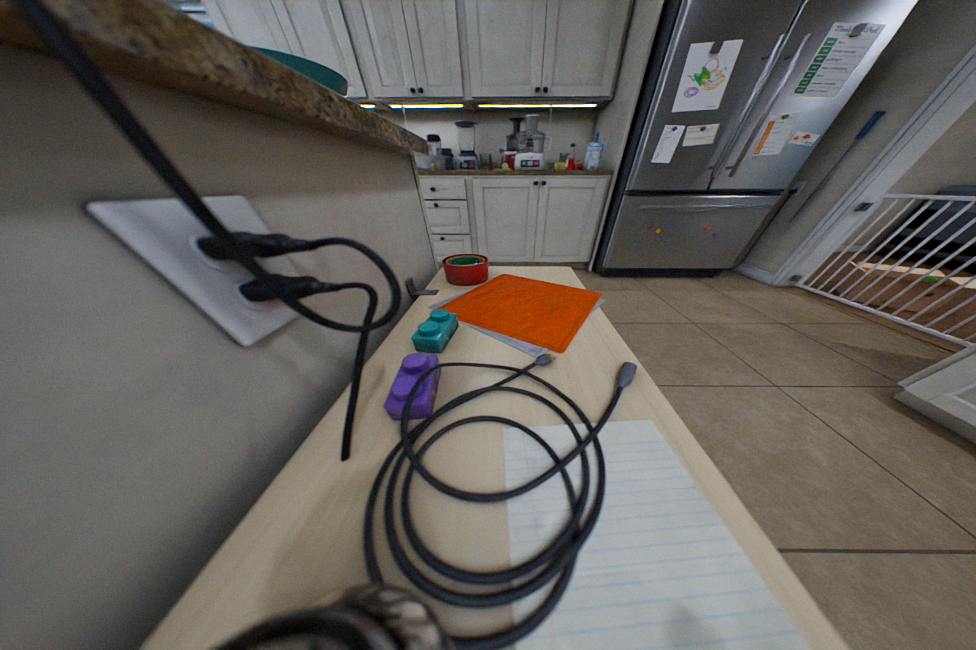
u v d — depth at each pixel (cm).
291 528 13.9
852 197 130.0
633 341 110.5
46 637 9.2
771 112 116.5
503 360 27.1
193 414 13.5
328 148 23.6
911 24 111.6
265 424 17.6
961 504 54.4
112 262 10.8
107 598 10.6
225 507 15.1
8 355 8.5
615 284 172.4
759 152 127.3
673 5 102.9
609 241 170.4
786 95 112.4
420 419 20.3
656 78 115.1
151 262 11.7
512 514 14.5
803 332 116.9
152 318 12.0
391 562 12.7
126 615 11.2
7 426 8.5
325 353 23.3
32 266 8.9
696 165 131.5
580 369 25.7
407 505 14.6
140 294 11.6
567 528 13.3
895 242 226.2
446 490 15.3
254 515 14.5
